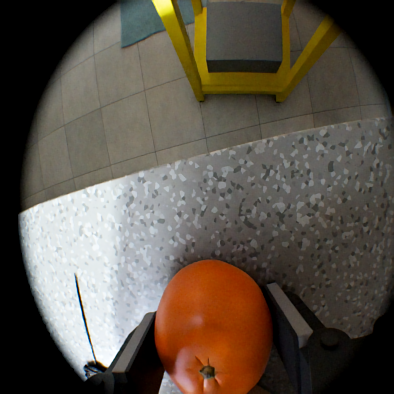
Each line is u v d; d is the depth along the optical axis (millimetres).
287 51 744
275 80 758
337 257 84
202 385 58
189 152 978
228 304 59
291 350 52
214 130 952
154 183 86
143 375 56
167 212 87
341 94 873
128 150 1001
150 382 59
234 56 665
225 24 648
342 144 77
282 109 911
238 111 930
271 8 624
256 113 924
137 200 88
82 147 1018
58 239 95
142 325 73
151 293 95
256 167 81
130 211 89
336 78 863
